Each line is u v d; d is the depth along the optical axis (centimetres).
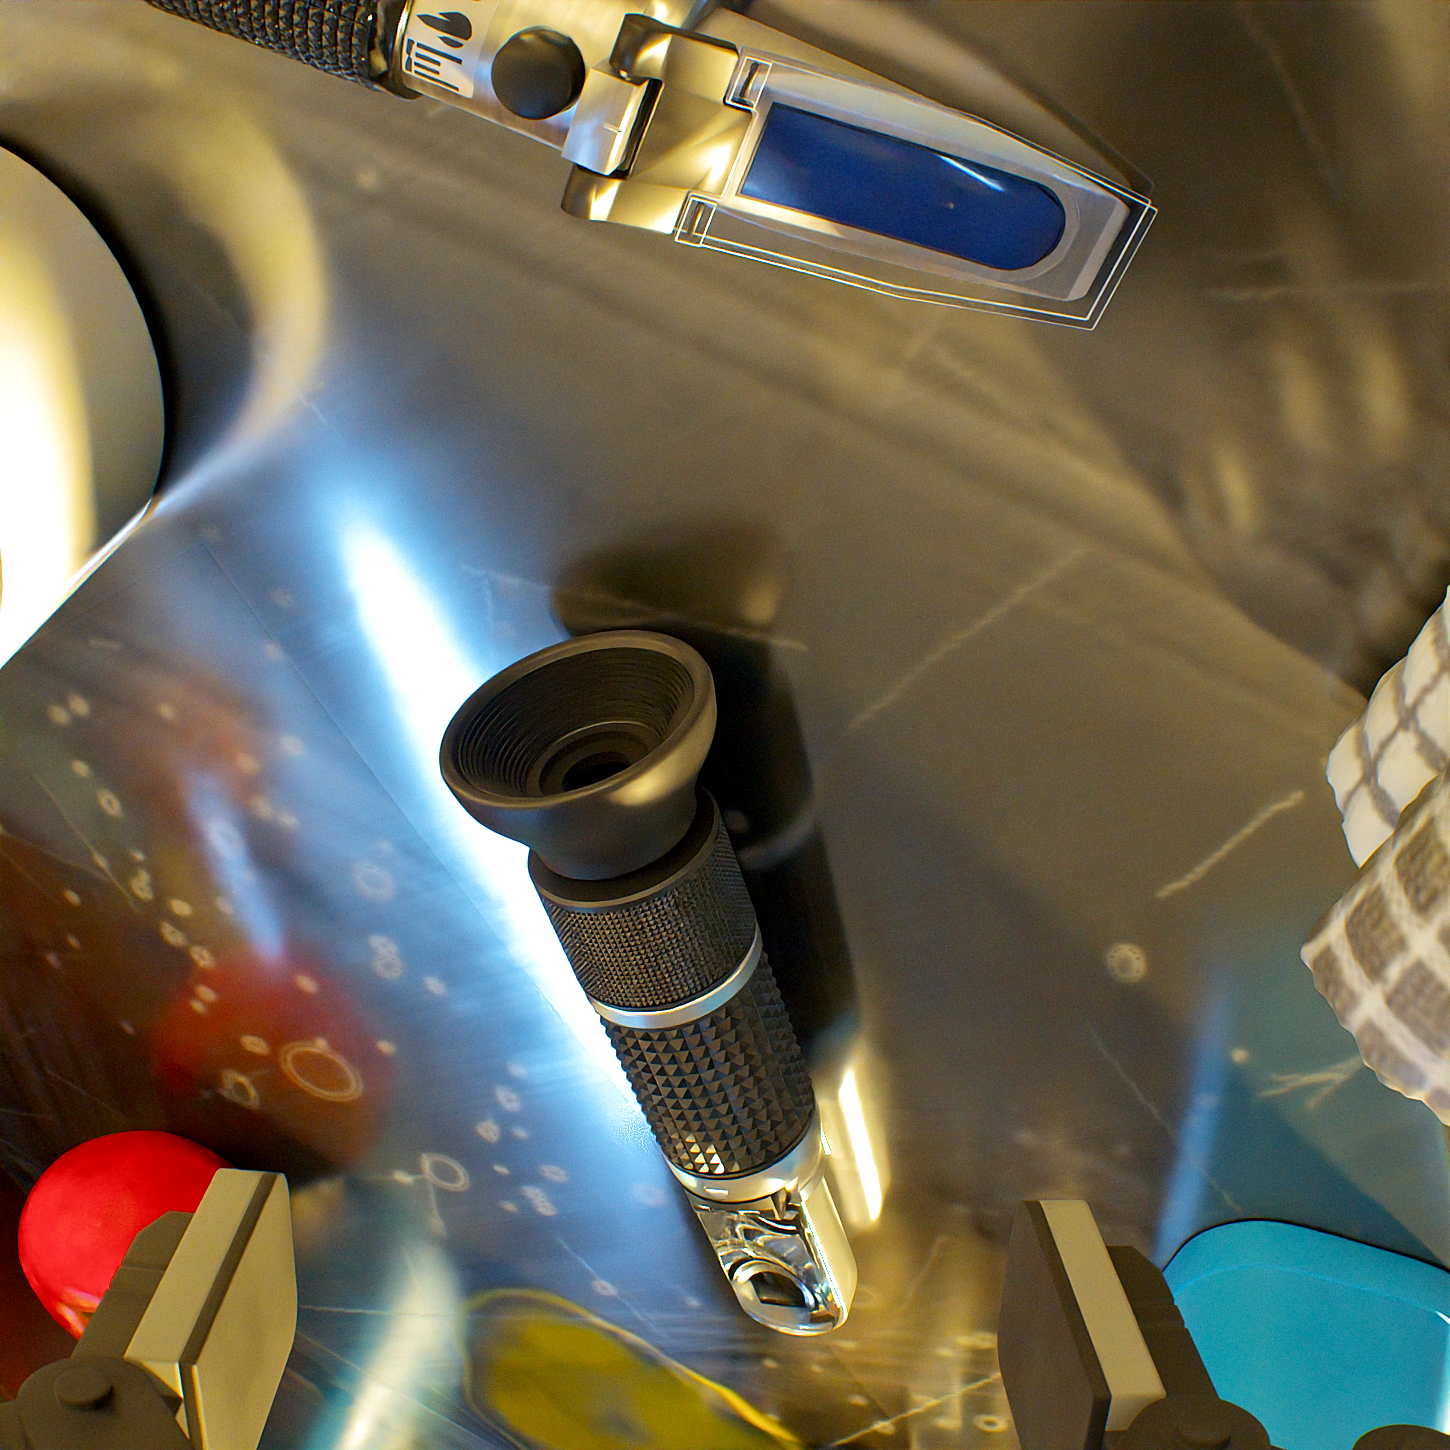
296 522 25.9
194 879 32.3
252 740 29.3
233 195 22.6
